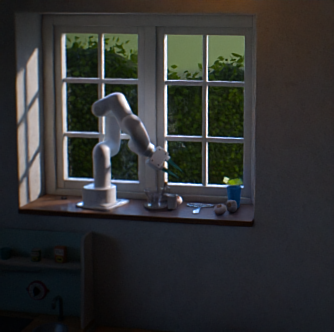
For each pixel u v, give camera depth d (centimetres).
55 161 339.6
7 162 313.7
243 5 294.7
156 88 331.1
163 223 308.0
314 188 298.6
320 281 302.3
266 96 297.2
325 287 302.3
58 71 335.9
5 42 308.4
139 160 335.5
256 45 295.8
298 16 292.5
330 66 292.9
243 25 321.7
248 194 330.9
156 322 312.8
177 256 308.6
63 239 311.1
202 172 333.4
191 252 307.7
